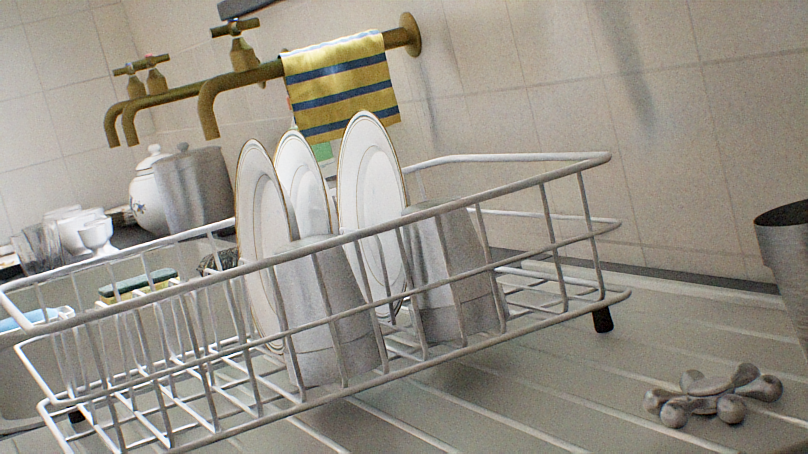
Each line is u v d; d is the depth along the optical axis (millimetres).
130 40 3107
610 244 1246
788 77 940
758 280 1044
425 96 1555
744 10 964
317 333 942
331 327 905
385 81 1515
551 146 1298
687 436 730
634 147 1156
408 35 1525
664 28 1063
